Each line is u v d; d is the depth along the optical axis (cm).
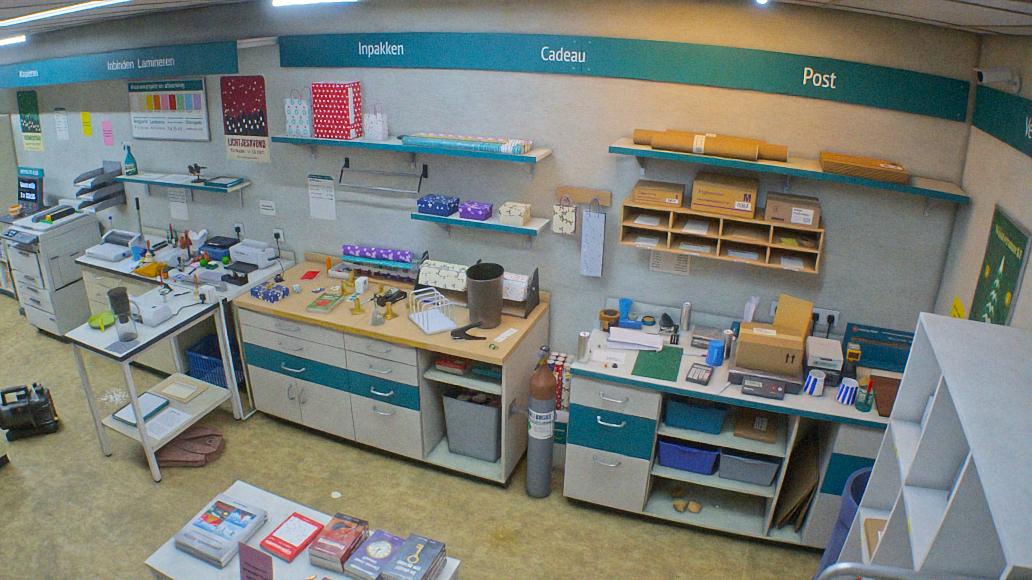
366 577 213.1
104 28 450.3
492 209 373.7
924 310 309.0
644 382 303.8
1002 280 213.2
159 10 383.6
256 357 398.0
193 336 460.7
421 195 396.7
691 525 334.5
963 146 274.3
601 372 310.9
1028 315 185.5
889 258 308.0
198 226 479.3
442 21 352.5
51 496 328.9
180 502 340.4
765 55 296.5
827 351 296.8
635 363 317.9
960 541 131.4
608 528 337.9
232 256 443.4
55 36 476.7
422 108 376.0
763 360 295.6
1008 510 103.4
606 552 321.2
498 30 343.1
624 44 320.1
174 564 213.4
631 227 354.8
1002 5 118.8
